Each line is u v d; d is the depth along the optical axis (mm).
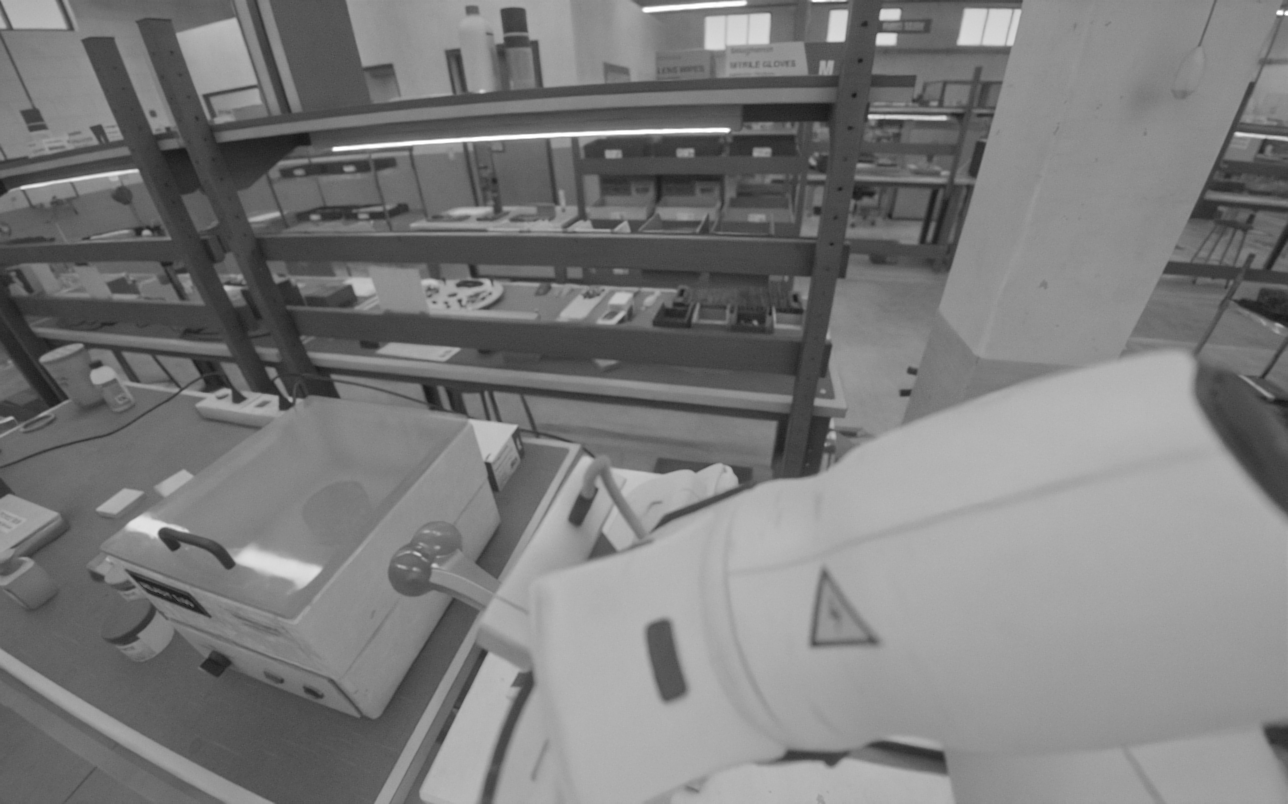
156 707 582
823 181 4327
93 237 1835
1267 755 105
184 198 5614
